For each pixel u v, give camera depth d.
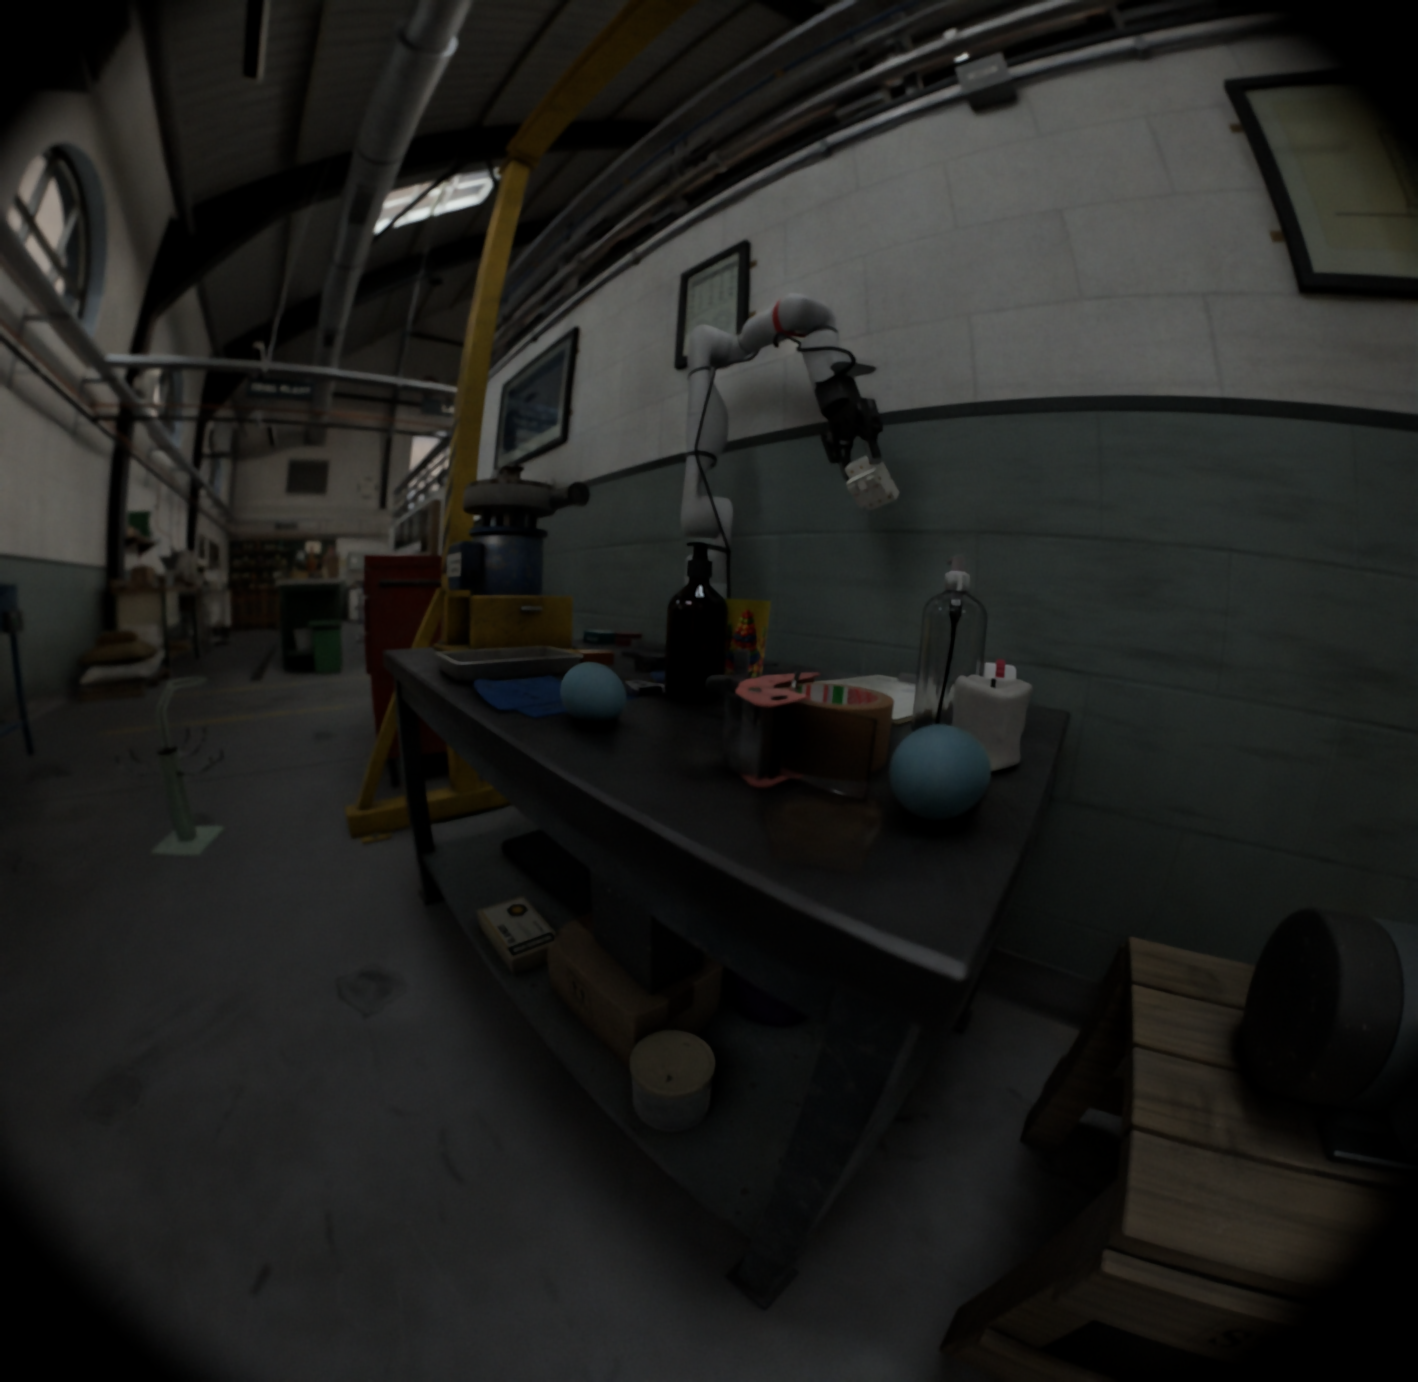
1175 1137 0.162
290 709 2.494
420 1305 0.206
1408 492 0.211
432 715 0.718
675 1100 0.412
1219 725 0.484
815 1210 0.218
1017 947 0.732
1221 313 0.369
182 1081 0.337
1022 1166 0.386
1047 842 0.702
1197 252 0.359
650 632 1.428
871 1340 0.205
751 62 0.860
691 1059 0.461
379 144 2.126
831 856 0.235
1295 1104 0.124
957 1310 0.215
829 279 0.881
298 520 9.685
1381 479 0.242
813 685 0.417
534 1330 0.213
